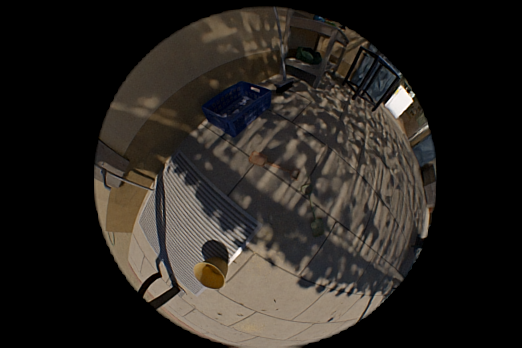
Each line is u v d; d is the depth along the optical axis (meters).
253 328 0.299
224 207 0.587
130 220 0.427
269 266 0.505
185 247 0.500
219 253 0.508
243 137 0.714
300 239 0.554
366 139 0.791
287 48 0.650
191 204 0.576
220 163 0.658
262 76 0.882
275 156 0.683
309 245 0.543
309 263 0.511
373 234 0.545
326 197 0.623
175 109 0.478
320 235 0.541
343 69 1.165
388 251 0.477
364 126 0.847
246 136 0.717
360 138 0.782
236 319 0.337
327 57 0.524
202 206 0.578
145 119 0.325
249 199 0.606
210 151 0.679
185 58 0.259
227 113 0.761
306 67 0.763
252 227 0.561
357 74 1.019
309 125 0.768
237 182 0.632
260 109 0.723
